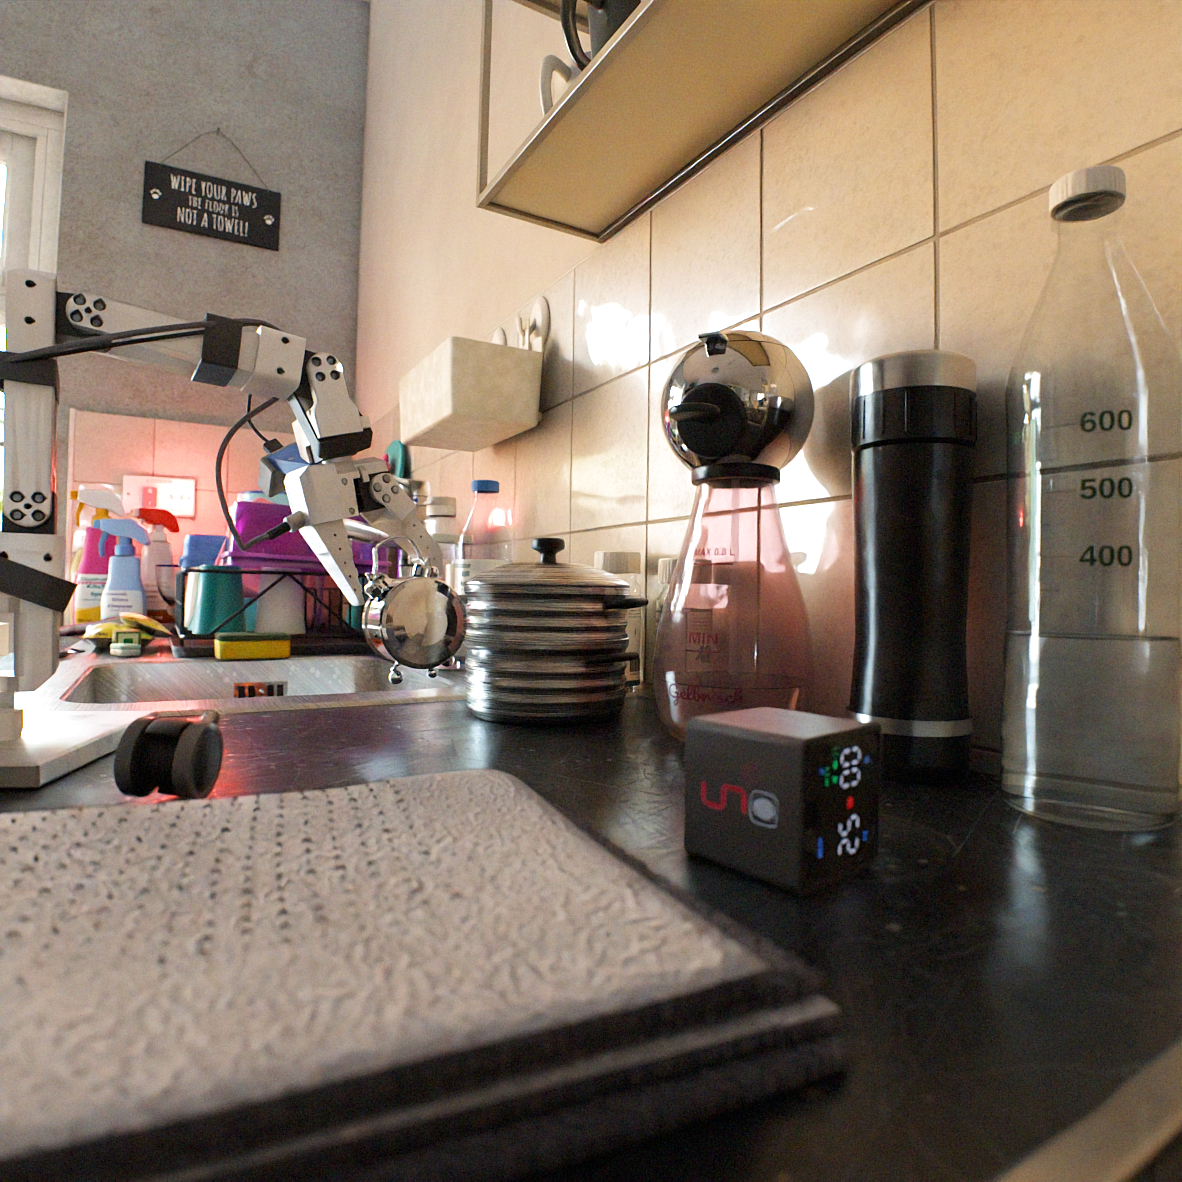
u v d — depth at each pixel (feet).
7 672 1.330
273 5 5.712
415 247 4.680
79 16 5.034
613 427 2.507
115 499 4.687
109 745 1.336
